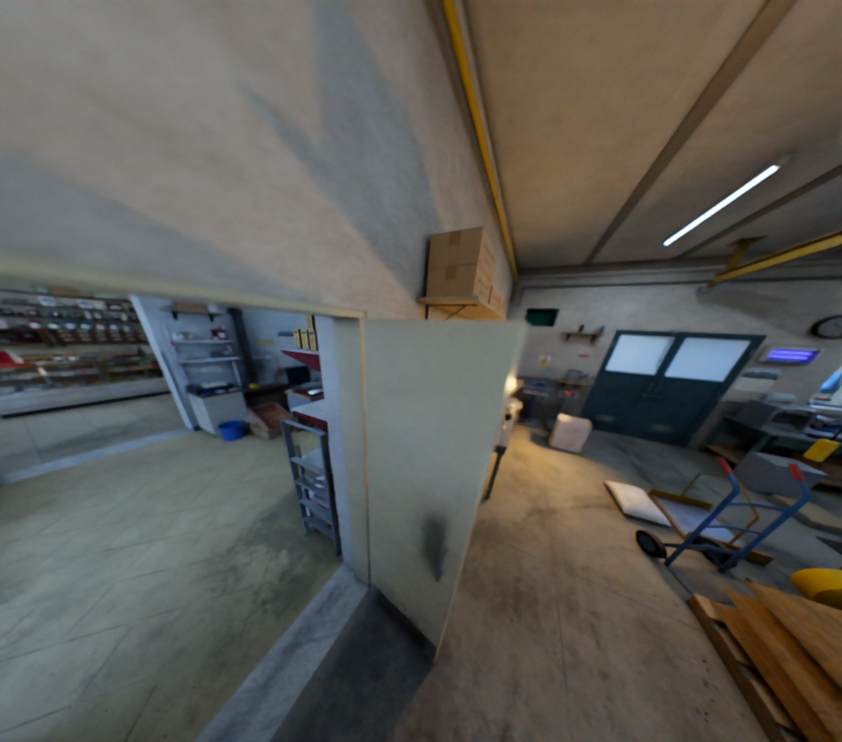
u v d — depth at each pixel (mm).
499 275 2298
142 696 848
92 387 3432
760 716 868
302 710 837
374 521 901
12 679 869
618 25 736
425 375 518
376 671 943
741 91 904
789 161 1220
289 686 891
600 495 2108
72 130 218
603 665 999
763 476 2230
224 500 1793
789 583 1402
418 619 927
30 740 748
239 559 1355
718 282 2315
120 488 1854
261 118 340
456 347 449
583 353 3394
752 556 1519
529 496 2039
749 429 2623
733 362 2732
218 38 284
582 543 1596
